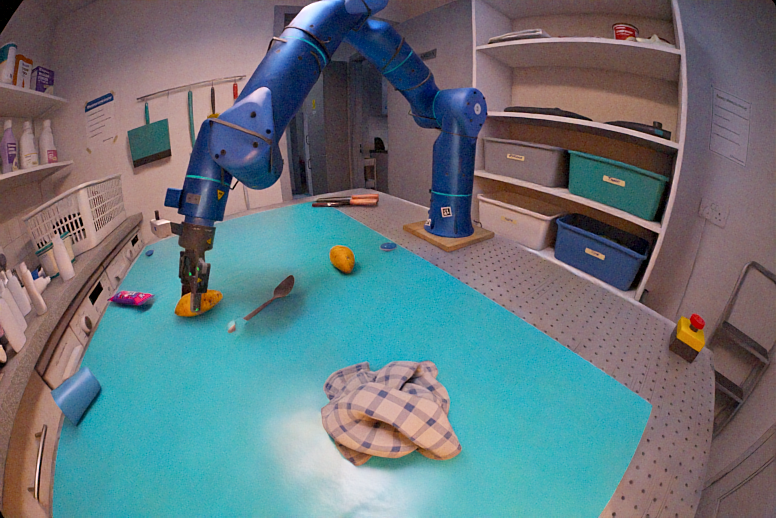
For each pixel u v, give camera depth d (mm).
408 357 373
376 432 232
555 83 896
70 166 561
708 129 407
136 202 960
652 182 556
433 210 749
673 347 311
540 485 191
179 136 989
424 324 438
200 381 301
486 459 230
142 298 433
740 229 399
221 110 1077
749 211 340
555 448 227
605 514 136
